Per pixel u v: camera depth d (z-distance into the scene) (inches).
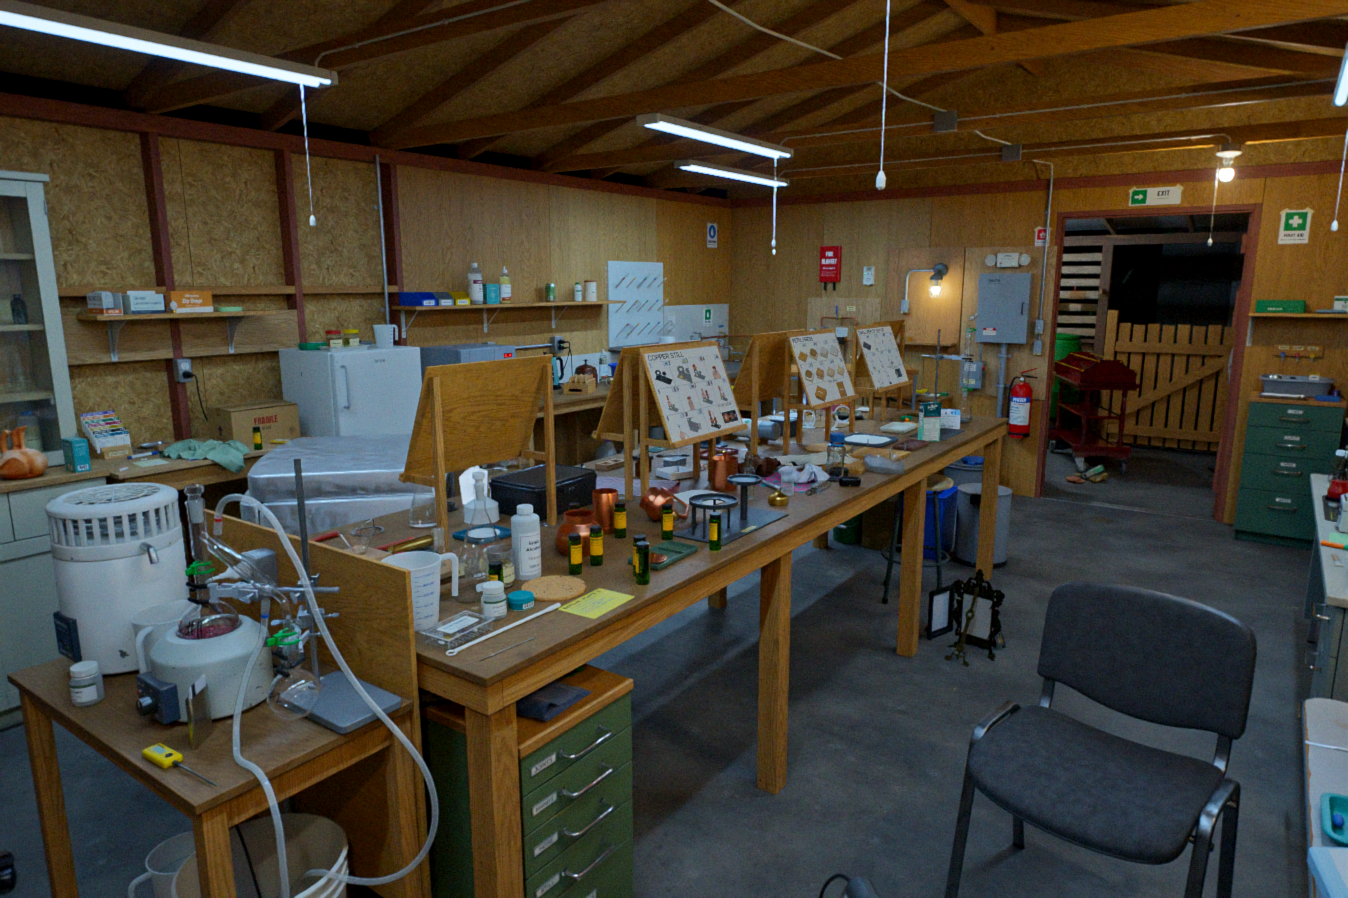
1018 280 239.30
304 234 171.37
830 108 236.33
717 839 96.86
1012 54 108.91
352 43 109.44
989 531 178.80
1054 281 237.75
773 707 103.30
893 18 185.48
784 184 233.48
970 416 178.94
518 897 67.74
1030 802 75.14
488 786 64.25
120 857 93.92
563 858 72.87
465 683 62.94
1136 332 316.59
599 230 239.06
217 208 156.99
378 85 161.74
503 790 64.98
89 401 143.33
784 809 102.36
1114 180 225.79
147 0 120.64
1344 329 203.09
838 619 159.95
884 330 166.71
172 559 69.82
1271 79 132.09
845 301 274.22
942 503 190.52
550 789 70.46
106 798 104.66
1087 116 147.30
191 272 154.46
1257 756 113.69
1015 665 140.71
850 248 270.95
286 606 72.85
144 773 55.03
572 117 151.46
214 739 58.69
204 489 160.56
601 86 185.99
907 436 155.87
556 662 67.55
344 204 177.87
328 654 70.15
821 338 144.01
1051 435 311.89
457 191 197.15
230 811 53.93
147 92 138.34
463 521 100.75
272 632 74.95
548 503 98.03
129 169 144.49
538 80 175.72
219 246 158.01
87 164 139.41
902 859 93.48
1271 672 138.11
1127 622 85.57
